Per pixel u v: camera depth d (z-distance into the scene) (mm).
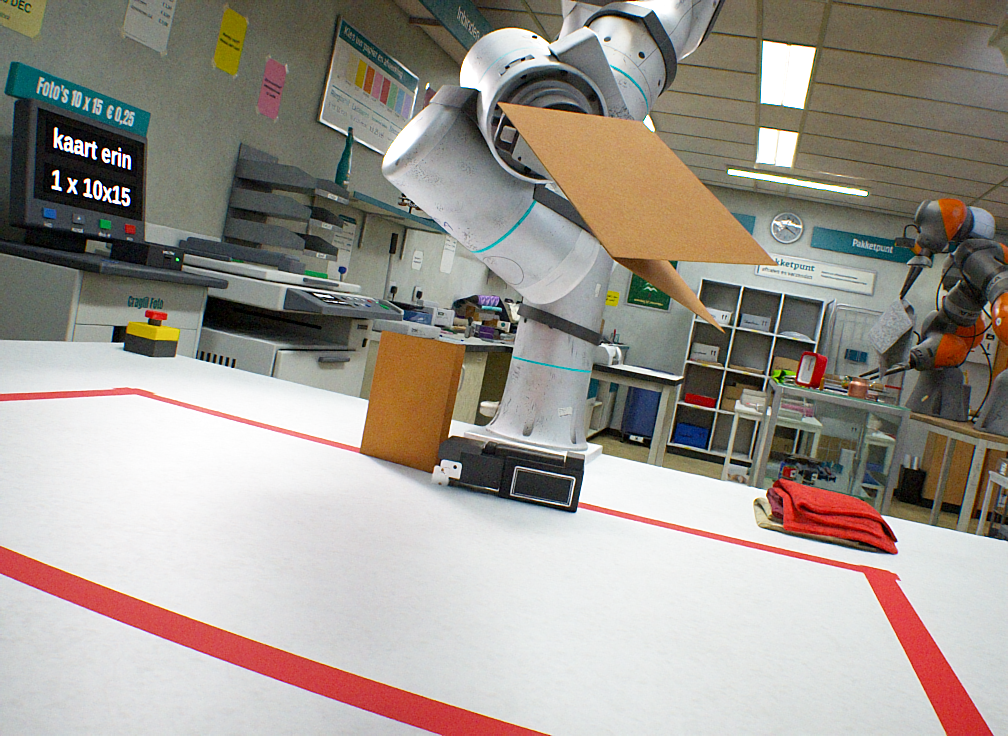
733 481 5944
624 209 448
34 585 482
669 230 445
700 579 788
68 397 1043
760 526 1076
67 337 1858
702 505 1160
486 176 796
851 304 8409
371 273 4504
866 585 869
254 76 3179
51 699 365
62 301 1860
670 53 942
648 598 703
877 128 5526
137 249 2197
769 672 578
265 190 3402
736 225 474
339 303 2474
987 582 973
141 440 904
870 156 6283
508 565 724
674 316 8842
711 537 972
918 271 3044
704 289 8758
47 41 2224
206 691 408
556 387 1321
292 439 1078
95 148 2148
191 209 2991
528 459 977
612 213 440
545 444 1307
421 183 791
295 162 3583
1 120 2138
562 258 843
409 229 4860
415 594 610
